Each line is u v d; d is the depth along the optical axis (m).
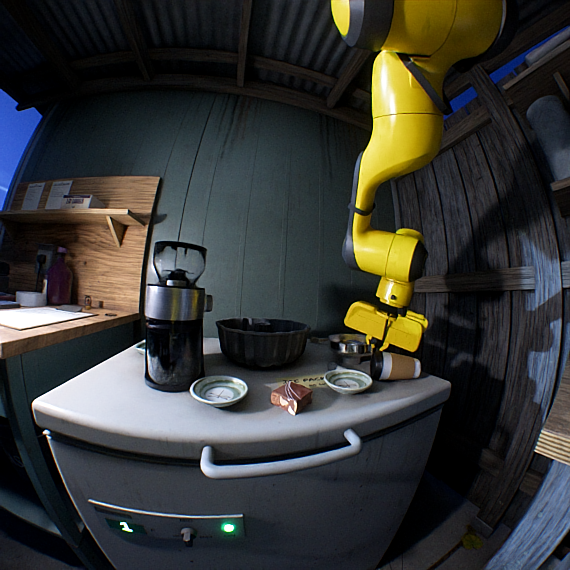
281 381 0.361
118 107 0.697
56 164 0.584
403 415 0.255
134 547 0.104
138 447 0.152
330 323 0.905
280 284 0.857
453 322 0.714
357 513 0.219
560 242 0.299
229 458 0.182
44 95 0.488
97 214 0.527
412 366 0.331
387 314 0.417
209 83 0.810
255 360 0.403
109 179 0.657
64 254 0.573
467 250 0.672
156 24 0.443
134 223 0.652
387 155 0.236
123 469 0.142
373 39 0.110
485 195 0.571
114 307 0.632
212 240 0.799
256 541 0.167
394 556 0.248
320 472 0.212
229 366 0.419
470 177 0.630
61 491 0.178
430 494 0.482
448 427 0.588
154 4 0.335
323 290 0.910
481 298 0.595
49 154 0.565
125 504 0.128
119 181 0.671
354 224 0.361
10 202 0.477
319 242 0.927
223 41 0.625
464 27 0.066
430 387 0.294
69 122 0.601
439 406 0.295
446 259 0.783
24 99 0.423
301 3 0.425
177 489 0.157
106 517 0.107
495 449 0.363
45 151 0.555
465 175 0.654
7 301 0.284
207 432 0.188
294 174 0.932
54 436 0.119
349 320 0.477
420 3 0.062
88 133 0.644
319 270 0.913
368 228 0.376
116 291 0.641
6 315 0.207
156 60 0.660
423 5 0.062
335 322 0.912
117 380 0.251
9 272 0.453
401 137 0.204
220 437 0.186
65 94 0.546
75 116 0.612
